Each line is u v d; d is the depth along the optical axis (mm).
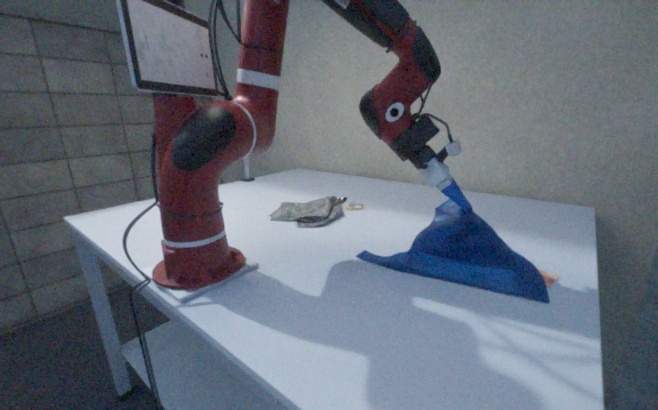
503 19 1241
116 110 2136
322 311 585
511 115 1302
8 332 1875
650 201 1098
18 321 1925
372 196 1380
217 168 625
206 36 684
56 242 2004
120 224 1085
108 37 2032
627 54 1048
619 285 1210
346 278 700
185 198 616
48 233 1965
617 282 1211
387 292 642
